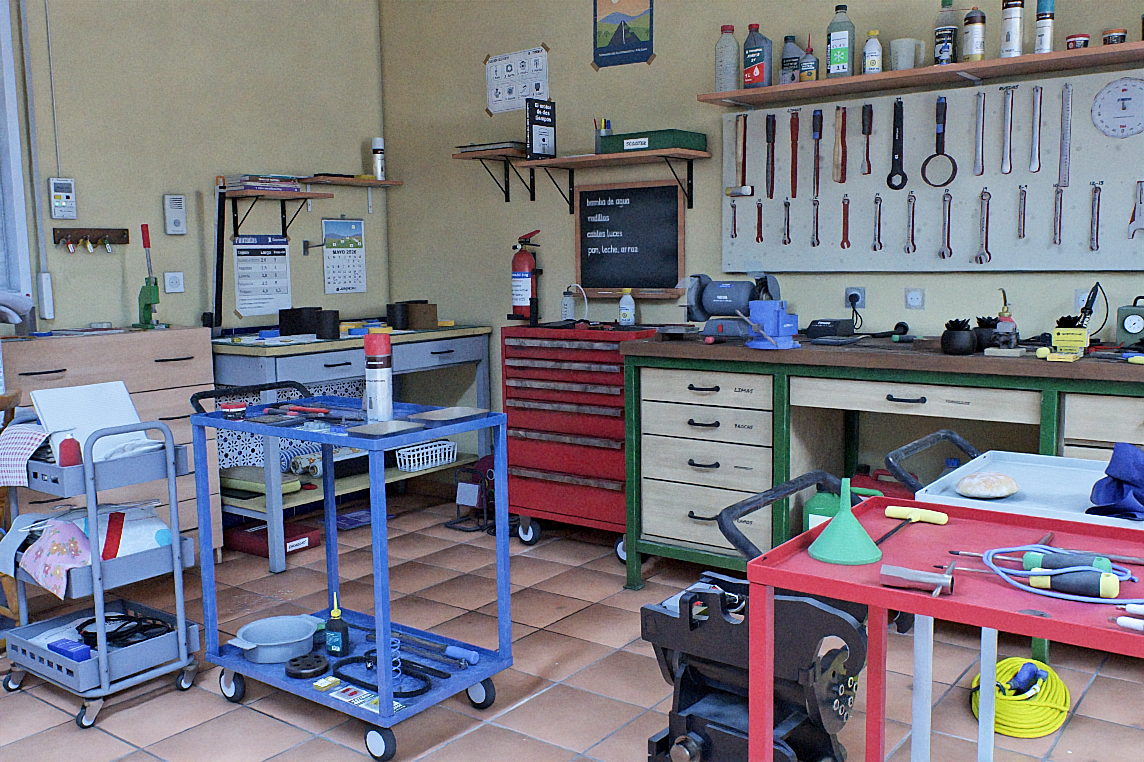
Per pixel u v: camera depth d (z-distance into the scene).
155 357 3.851
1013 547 1.477
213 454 4.075
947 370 2.957
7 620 3.306
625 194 4.369
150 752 2.562
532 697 2.844
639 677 2.963
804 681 2.130
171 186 4.297
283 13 4.688
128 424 2.954
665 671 2.429
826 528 1.453
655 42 4.212
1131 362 2.681
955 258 3.549
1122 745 2.511
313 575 3.971
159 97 4.231
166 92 4.254
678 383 3.565
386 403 2.580
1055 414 2.824
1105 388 2.742
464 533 4.538
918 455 3.742
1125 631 1.148
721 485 3.506
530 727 2.660
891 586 1.315
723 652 2.249
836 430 3.756
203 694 2.896
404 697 2.554
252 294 4.645
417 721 2.705
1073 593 1.272
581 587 3.774
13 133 3.770
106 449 2.866
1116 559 1.396
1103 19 3.240
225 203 4.507
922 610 1.217
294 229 4.809
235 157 4.533
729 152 4.020
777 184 3.914
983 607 1.174
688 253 4.225
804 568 1.396
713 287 3.811
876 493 3.282
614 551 4.060
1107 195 3.249
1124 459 1.608
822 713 2.181
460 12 4.819
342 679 2.668
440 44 4.915
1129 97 3.181
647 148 3.979
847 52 3.540
